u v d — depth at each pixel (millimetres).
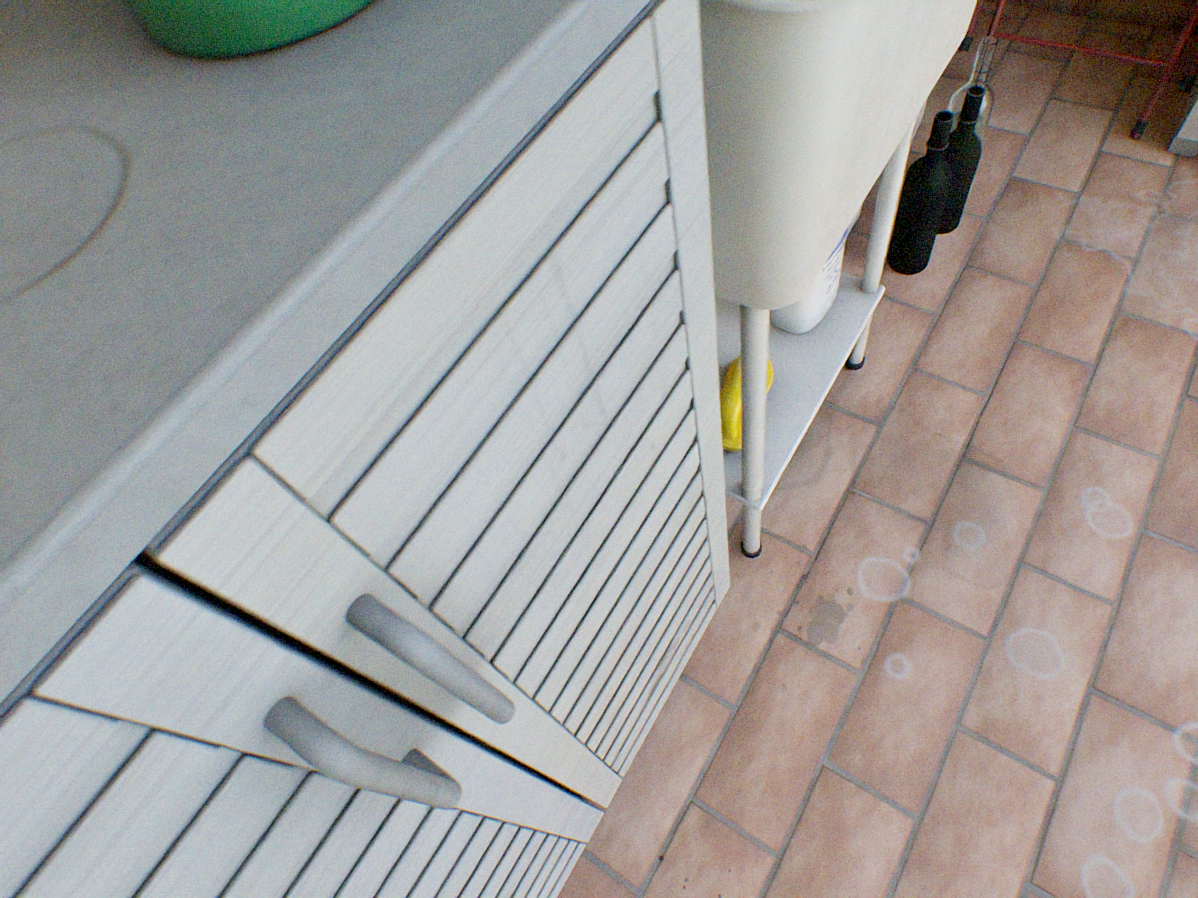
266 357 215
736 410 916
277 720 281
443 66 263
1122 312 1214
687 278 467
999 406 1159
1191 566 994
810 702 979
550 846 742
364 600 303
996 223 1350
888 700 966
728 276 581
